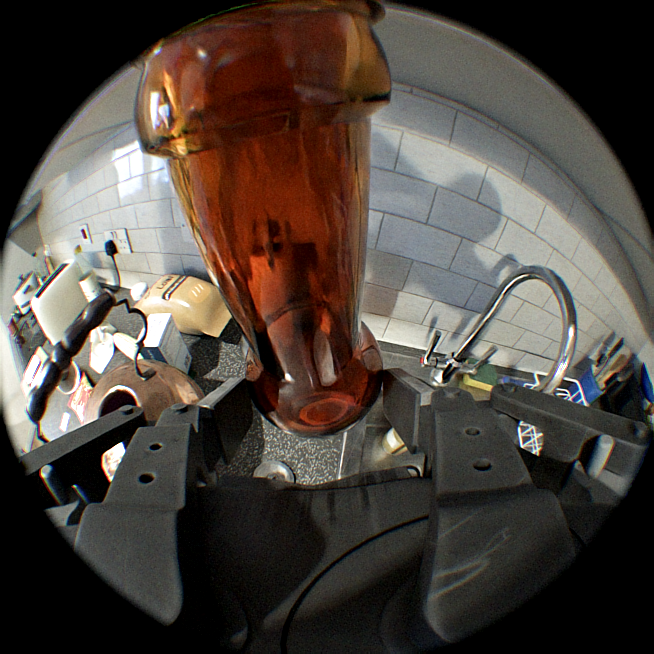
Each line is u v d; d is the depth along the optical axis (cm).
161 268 50.4
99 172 26.2
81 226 38.0
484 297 42.1
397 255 40.2
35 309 22.0
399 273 42.8
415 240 37.3
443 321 49.0
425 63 8.9
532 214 26.4
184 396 25.0
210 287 46.1
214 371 44.0
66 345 9.8
